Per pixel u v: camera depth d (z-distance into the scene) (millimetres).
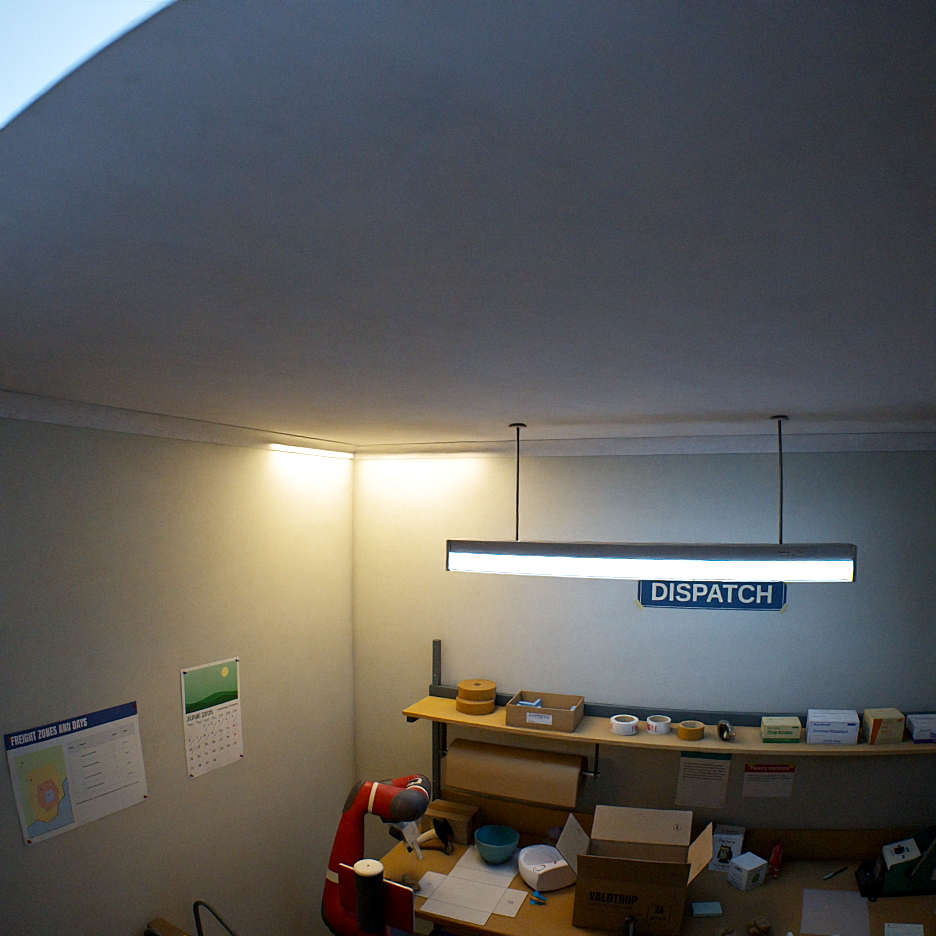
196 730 1994
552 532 2602
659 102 353
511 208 526
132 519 1815
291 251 619
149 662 1837
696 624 2339
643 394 1459
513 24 289
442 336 974
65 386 1334
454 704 2588
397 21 286
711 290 712
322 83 341
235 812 2122
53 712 1474
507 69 331
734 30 273
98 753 1595
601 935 1727
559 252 625
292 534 2572
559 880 2041
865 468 2111
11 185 408
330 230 571
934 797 1857
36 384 1291
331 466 2842
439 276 704
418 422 2068
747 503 2293
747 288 694
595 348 1031
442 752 2499
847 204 453
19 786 1320
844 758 2043
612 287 725
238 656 2232
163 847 1769
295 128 391
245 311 824
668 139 397
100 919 1458
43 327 833
